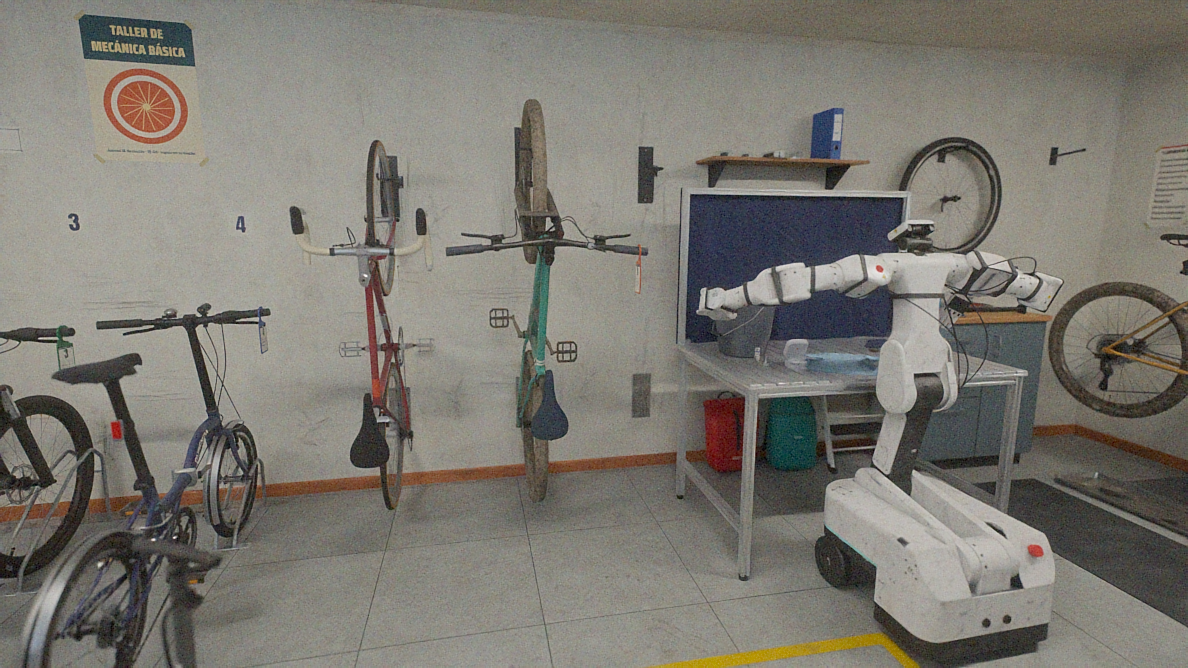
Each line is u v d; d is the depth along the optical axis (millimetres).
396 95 2860
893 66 3377
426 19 2837
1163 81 3521
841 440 3686
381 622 2075
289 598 2209
